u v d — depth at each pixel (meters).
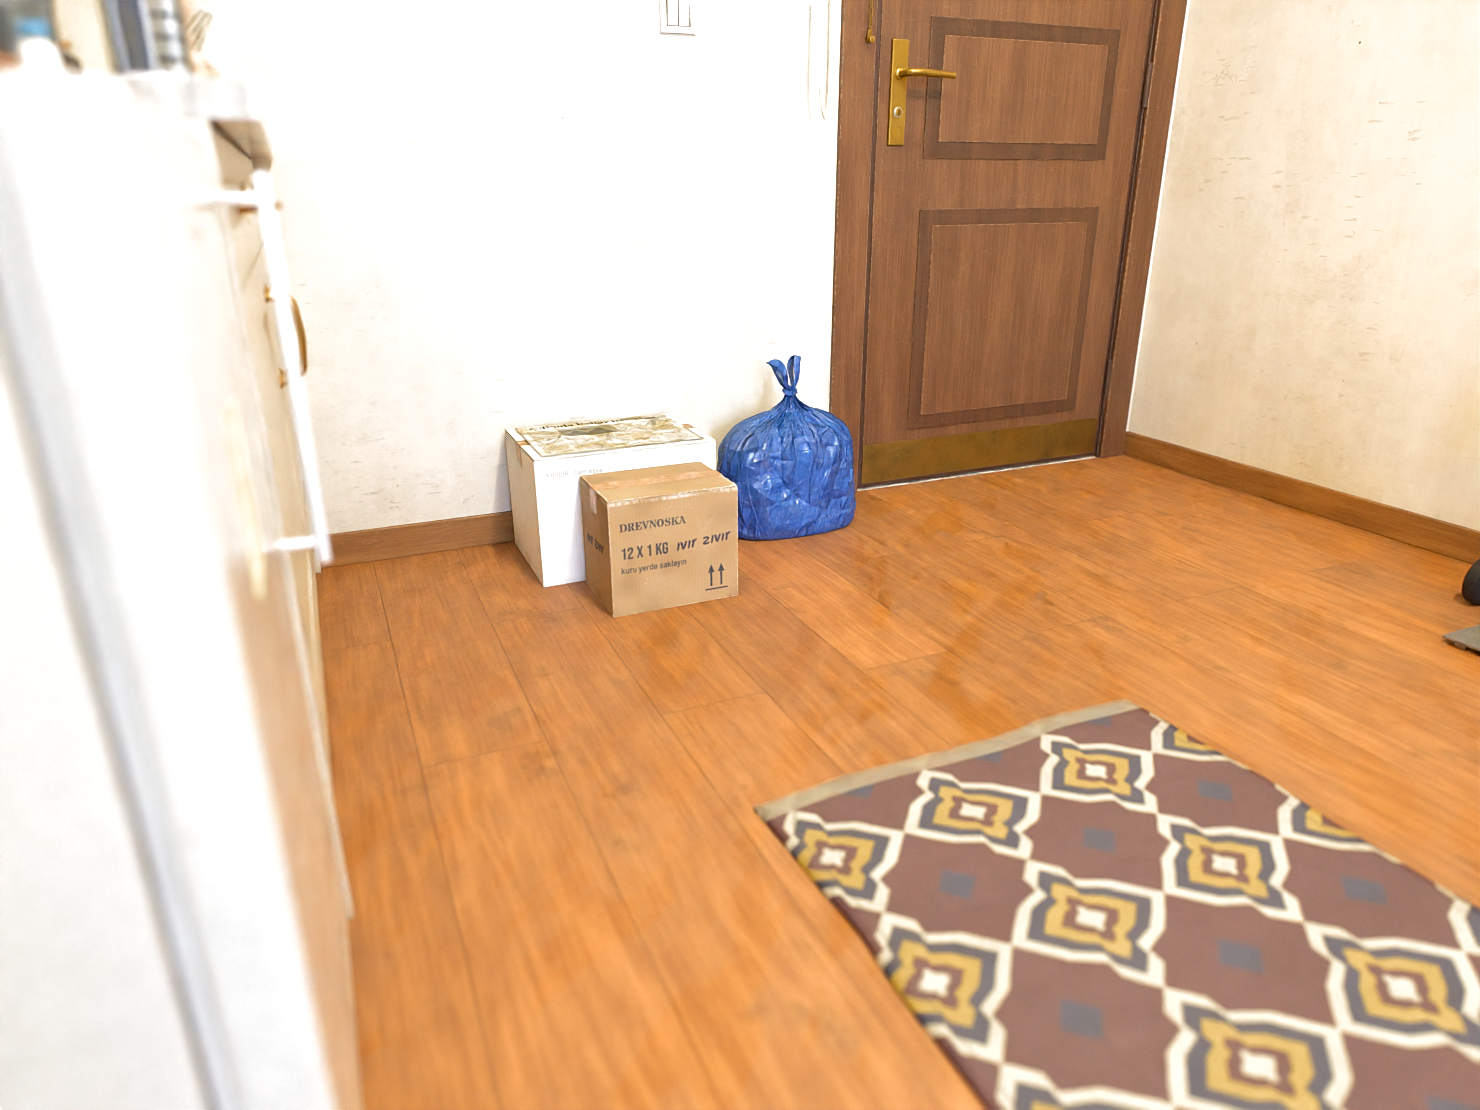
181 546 0.462
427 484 2.249
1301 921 1.125
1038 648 1.804
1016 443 2.918
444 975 1.060
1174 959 1.071
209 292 0.641
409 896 1.178
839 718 1.569
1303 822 1.295
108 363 0.426
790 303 2.470
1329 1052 0.955
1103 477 2.862
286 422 1.513
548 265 2.198
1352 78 2.288
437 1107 0.907
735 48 2.208
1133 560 2.226
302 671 1.023
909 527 2.449
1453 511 2.223
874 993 1.033
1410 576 2.127
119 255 0.415
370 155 1.984
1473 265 2.111
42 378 0.428
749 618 1.936
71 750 0.472
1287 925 1.119
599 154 2.164
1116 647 1.806
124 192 0.410
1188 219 2.764
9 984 0.497
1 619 0.442
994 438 2.878
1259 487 2.665
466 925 1.131
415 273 2.091
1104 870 1.211
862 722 1.557
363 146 1.974
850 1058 0.956
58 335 0.416
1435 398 2.223
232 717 0.499
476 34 1.990
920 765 1.427
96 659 0.475
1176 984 1.037
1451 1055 0.951
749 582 2.112
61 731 0.467
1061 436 2.981
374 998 1.030
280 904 0.545
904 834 1.277
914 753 1.471
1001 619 1.925
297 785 0.712
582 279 2.239
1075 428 2.993
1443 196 2.146
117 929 0.510
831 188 2.413
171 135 0.562
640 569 1.932
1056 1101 0.902
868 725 1.548
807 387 2.569
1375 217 2.287
